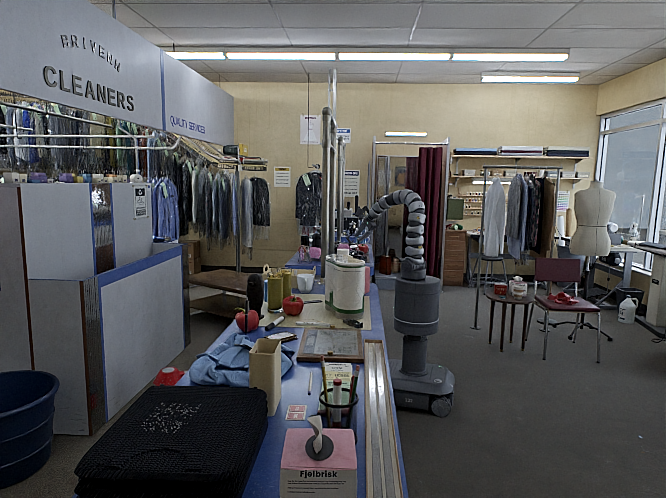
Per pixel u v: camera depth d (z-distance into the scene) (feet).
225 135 21.237
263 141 22.616
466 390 10.716
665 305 15.175
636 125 18.701
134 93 12.720
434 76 20.306
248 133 22.602
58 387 7.702
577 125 21.681
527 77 19.187
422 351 9.860
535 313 17.225
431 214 20.000
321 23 13.733
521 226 14.271
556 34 14.324
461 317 16.529
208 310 14.922
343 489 2.193
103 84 11.198
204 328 14.773
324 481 2.184
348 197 22.775
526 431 8.988
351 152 22.452
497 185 14.332
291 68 19.360
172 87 15.228
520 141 21.931
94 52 10.756
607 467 7.889
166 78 14.748
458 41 15.212
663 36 14.318
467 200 22.278
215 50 16.402
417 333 9.547
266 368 3.398
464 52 15.939
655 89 17.201
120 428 2.680
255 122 22.506
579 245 14.302
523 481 7.475
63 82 9.668
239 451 2.483
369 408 3.592
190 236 23.516
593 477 7.612
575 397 10.469
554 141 21.843
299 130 22.442
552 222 13.842
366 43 15.638
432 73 19.763
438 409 9.414
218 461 2.386
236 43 15.927
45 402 7.391
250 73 20.424
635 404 10.189
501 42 15.239
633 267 18.489
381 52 16.105
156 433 2.635
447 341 14.000
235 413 2.884
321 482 2.185
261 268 23.536
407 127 22.133
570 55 16.590
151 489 2.289
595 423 9.341
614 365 12.380
